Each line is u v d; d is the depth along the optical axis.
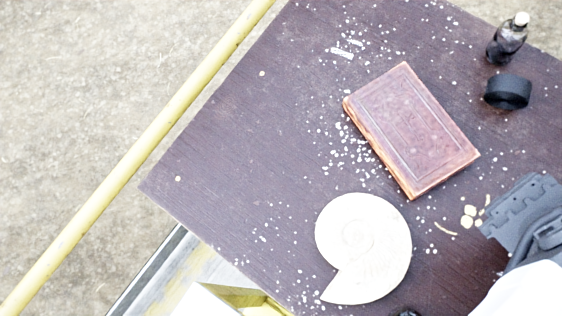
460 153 0.655
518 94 0.646
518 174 0.671
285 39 0.780
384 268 0.619
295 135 0.733
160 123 0.995
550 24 2.203
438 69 0.729
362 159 0.708
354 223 0.653
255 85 0.765
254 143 0.739
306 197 0.705
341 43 0.763
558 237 0.302
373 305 0.652
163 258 1.479
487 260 0.646
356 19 0.771
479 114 0.701
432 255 0.658
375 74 0.741
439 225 0.667
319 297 0.664
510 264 0.346
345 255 0.637
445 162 0.654
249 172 0.727
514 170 0.673
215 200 0.723
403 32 0.753
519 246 0.350
